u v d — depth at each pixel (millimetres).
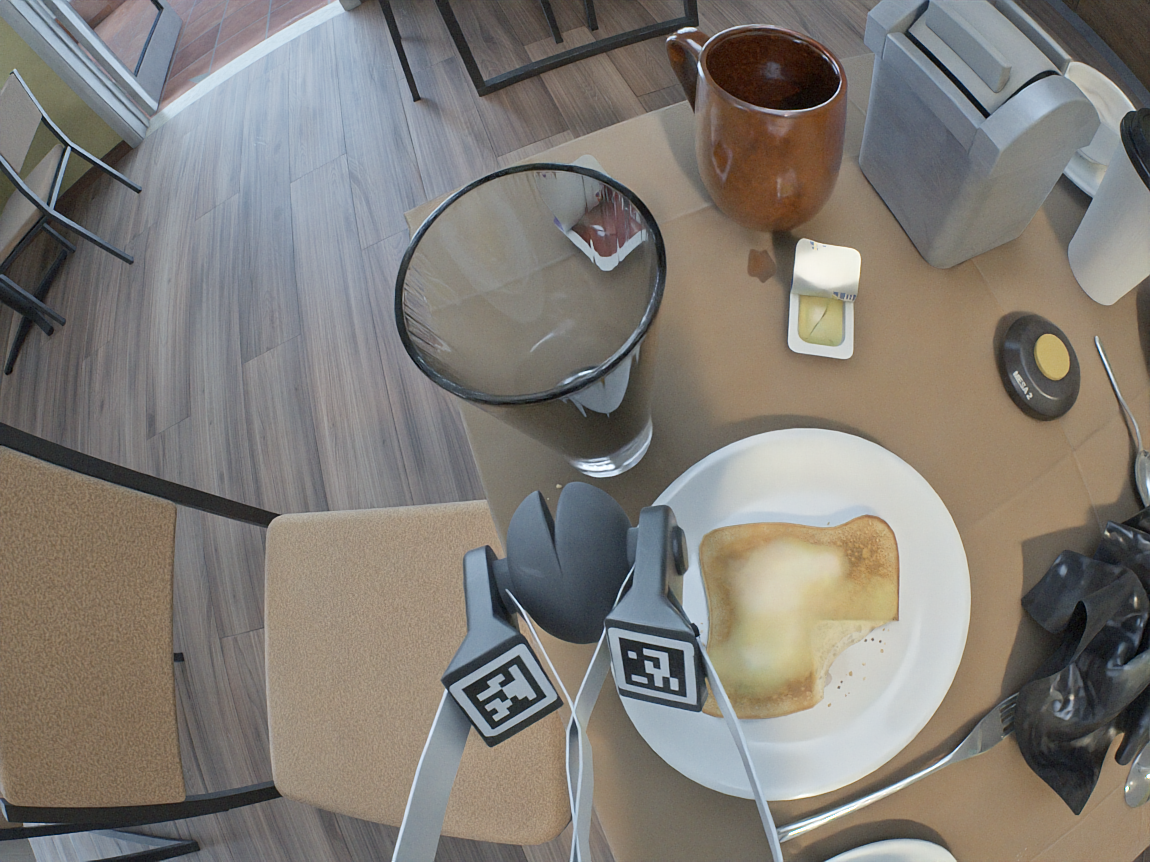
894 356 326
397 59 1685
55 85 1515
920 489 280
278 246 1513
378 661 632
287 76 1829
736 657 275
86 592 443
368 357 1318
